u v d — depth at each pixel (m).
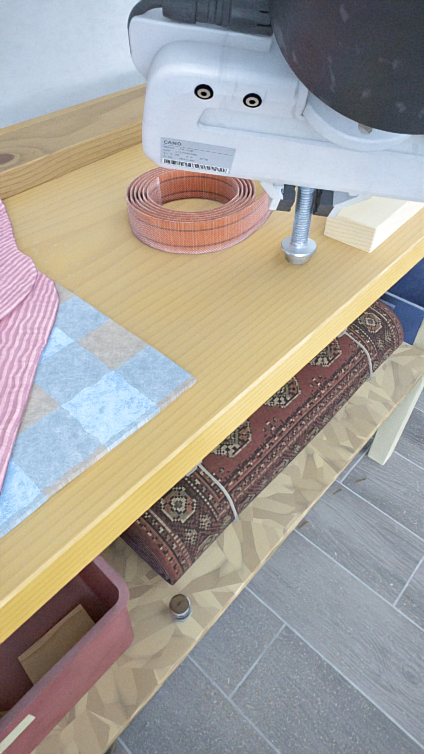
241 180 0.374
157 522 0.581
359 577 1.010
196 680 0.885
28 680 0.540
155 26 0.188
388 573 1.015
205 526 0.606
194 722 0.842
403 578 1.007
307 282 0.323
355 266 0.335
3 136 0.452
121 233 0.370
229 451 0.649
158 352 0.272
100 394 0.250
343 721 0.840
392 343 0.851
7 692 0.533
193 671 0.895
